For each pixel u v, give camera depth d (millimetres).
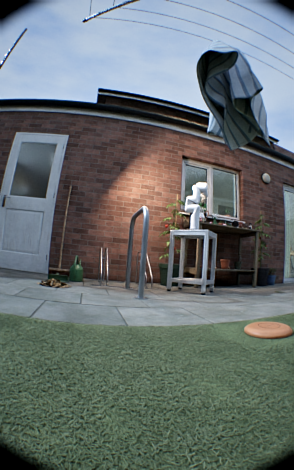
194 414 348
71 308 1219
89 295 1740
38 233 2985
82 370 507
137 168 3463
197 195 2652
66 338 735
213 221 3583
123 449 237
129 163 3436
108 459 208
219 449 233
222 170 4033
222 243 3739
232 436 264
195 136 3812
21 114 3012
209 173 3910
